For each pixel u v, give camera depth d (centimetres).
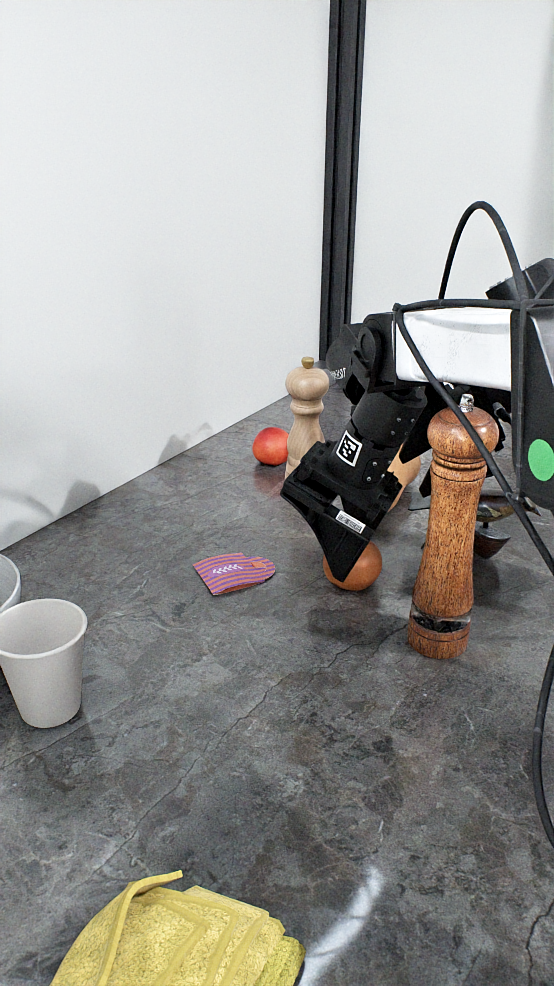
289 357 135.7
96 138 89.6
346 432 79.2
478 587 88.4
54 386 94.3
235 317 120.0
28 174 83.6
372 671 76.1
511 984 50.4
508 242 52.7
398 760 66.5
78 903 55.1
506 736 68.9
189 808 62.1
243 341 123.4
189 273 108.7
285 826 60.7
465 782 64.5
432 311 66.3
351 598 86.4
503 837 60.0
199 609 84.5
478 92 115.6
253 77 108.8
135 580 89.1
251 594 86.9
